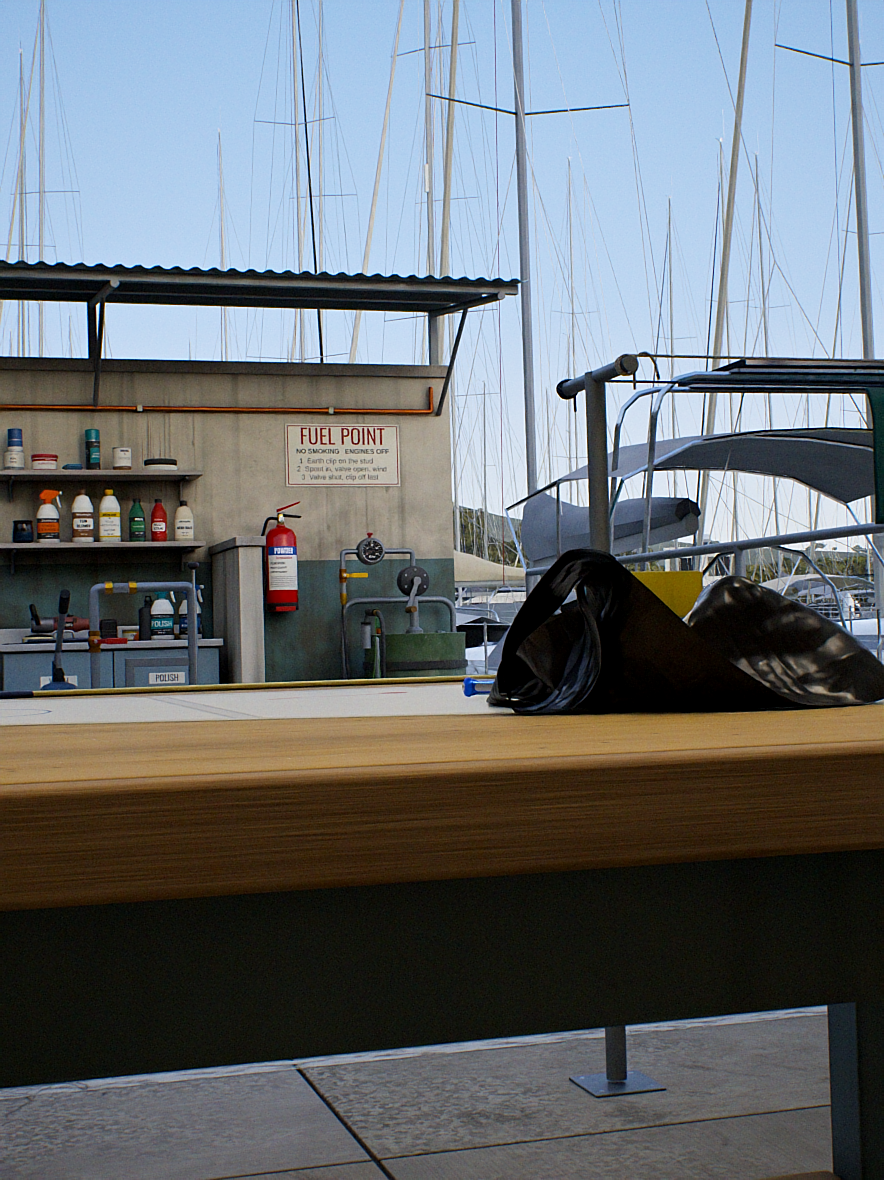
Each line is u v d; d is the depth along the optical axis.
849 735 0.771
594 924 0.766
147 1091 3.196
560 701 1.064
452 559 8.175
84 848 0.620
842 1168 1.937
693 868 0.781
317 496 7.993
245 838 0.637
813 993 0.796
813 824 0.706
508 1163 2.702
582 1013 0.762
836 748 0.713
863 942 0.805
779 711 1.003
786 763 0.704
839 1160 1.944
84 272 6.760
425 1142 2.826
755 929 0.789
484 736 0.840
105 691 1.691
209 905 0.716
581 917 0.764
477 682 1.309
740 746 0.725
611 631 1.038
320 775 0.648
